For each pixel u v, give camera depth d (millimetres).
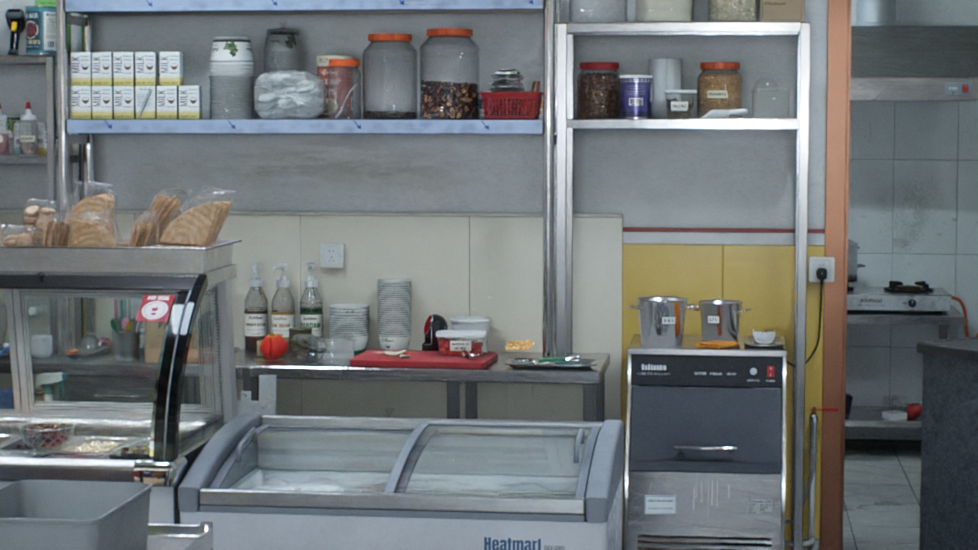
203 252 5344
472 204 7011
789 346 6908
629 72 6906
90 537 3388
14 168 7204
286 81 6774
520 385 7034
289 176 7083
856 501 8215
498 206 7000
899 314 9231
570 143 6906
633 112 6625
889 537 7516
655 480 6416
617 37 6902
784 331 6906
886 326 9728
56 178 6899
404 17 6987
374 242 7057
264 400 6596
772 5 6639
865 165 9678
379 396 7100
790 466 6941
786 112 6713
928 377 6466
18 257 5401
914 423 9234
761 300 6907
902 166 9657
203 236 5383
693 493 6404
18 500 3729
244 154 7096
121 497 3727
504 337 7027
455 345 6695
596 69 6735
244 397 6604
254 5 6724
